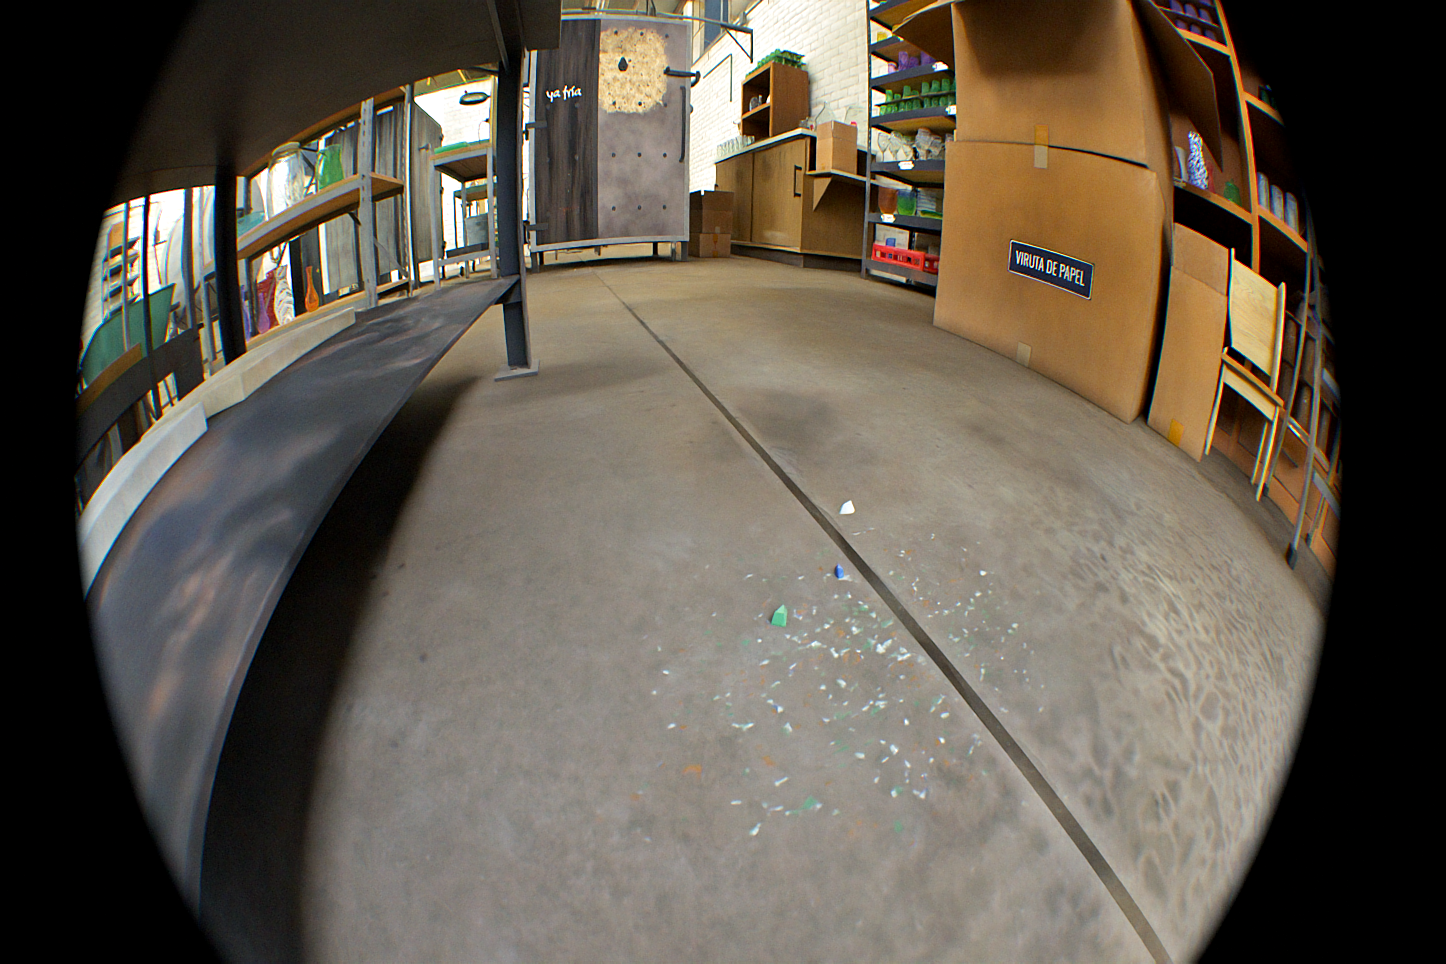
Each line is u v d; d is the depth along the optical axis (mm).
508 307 684
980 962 77
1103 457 473
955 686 212
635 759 182
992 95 810
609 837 147
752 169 3458
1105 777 119
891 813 151
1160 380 582
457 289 549
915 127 2122
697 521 352
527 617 254
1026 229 839
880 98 2688
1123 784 108
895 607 271
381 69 353
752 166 3447
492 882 117
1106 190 552
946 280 1177
